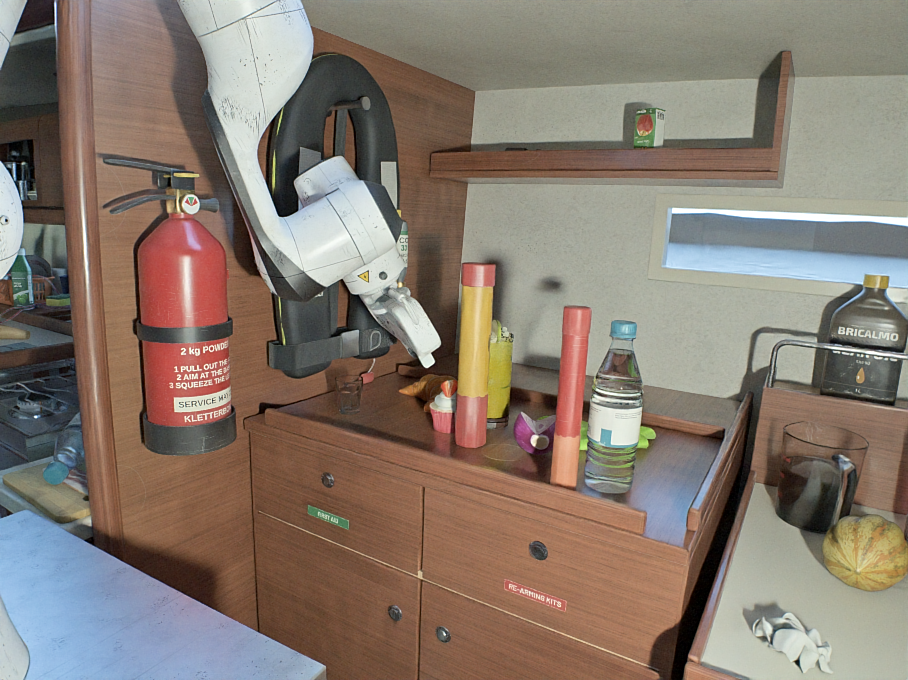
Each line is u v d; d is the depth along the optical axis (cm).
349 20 95.6
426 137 131.8
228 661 45.1
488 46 106.5
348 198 70.1
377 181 109.5
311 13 92.7
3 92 181.2
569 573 71.5
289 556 98.6
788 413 97.6
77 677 42.2
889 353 89.0
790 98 103.1
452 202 144.5
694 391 125.5
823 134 109.0
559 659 74.1
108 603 51.0
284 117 91.1
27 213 208.5
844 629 63.2
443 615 82.9
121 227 77.0
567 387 71.1
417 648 86.9
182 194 75.6
